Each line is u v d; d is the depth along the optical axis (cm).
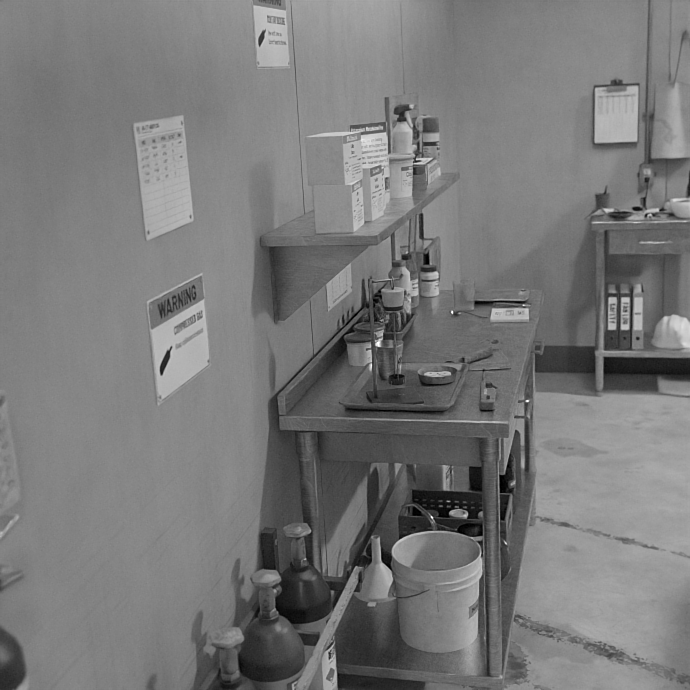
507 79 534.9
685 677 282.0
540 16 522.8
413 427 233.9
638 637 303.0
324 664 222.4
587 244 547.4
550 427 483.9
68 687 150.7
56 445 146.7
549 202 546.4
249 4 224.8
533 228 552.1
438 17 484.0
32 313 140.1
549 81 530.1
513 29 527.6
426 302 352.5
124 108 166.5
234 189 216.9
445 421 231.7
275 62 242.6
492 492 236.7
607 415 496.1
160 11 179.6
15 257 135.9
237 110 218.1
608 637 303.8
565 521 382.9
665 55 513.5
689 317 544.6
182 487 191.4
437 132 342.4
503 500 330.5
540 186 545.3
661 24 510.2
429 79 460.6
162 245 181.5
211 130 203.7
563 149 537.4
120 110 165.1
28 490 139.6
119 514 166.2
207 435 203.3
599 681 282.4
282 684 198.2
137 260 171.7
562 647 299.9
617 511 389.0
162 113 180.9
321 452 250.6
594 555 355.1
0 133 132.2
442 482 341.8
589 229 545.1
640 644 299.3
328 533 295.7
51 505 145.5
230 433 216.0
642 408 503.3
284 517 254.0
